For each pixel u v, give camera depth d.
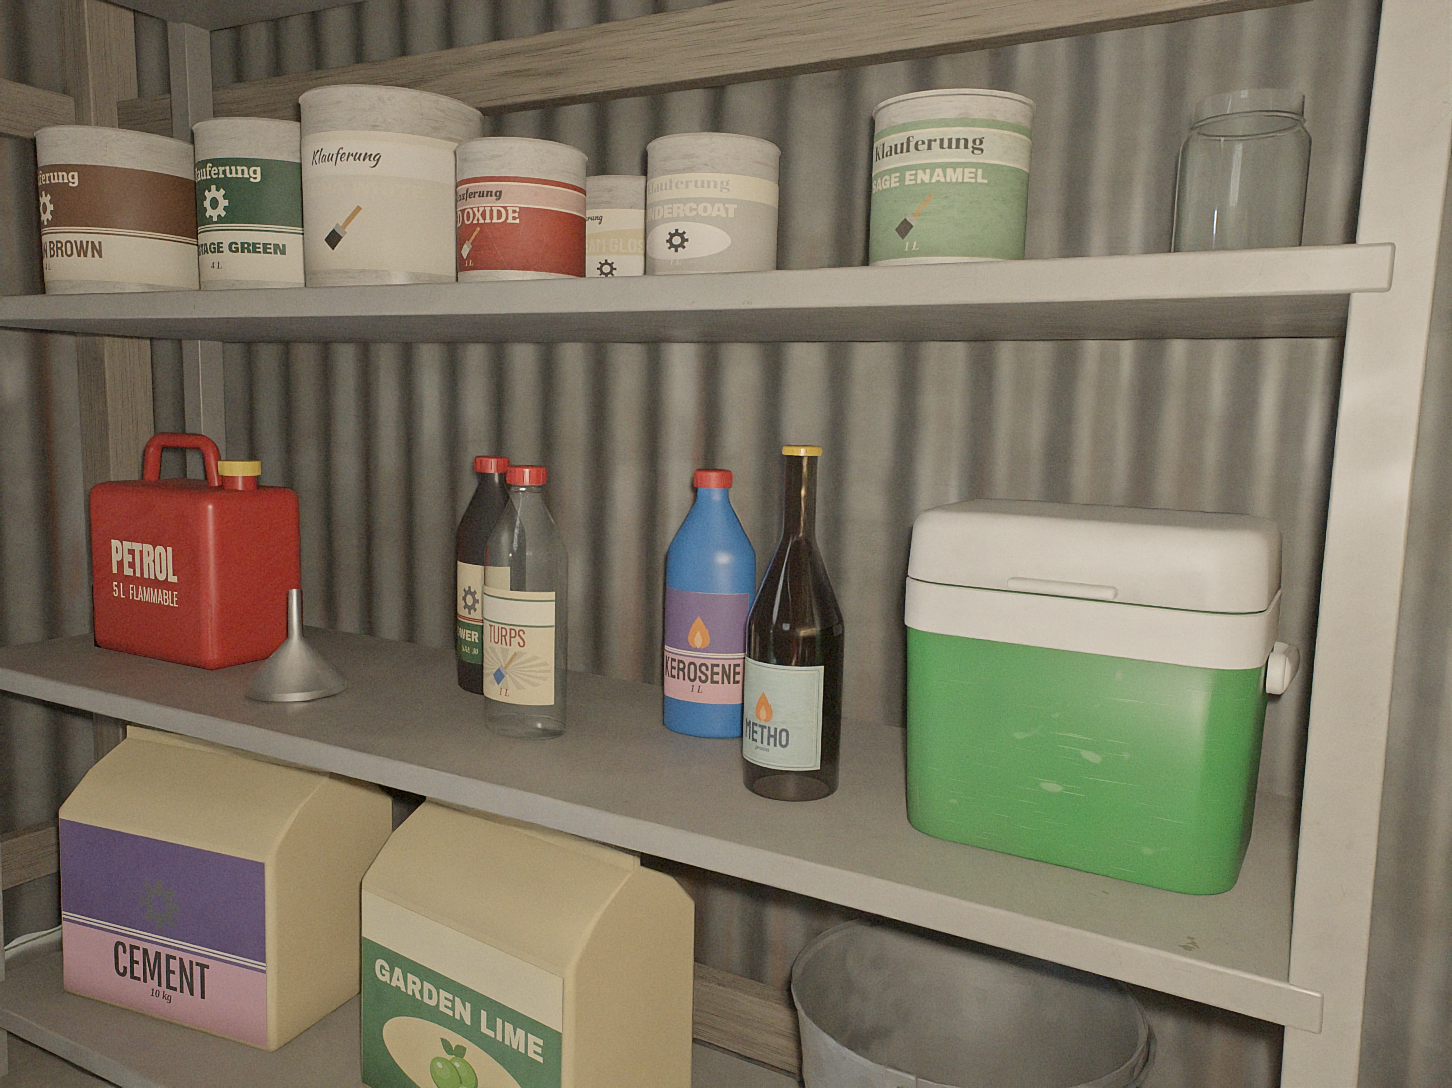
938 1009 1.043
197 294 1.039
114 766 1.356
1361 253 0.584
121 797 1.315
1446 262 0.907
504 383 1.377
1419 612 0.936
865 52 1.072
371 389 1.488
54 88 1.632
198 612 1.251
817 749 0.887
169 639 1.280
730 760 0.994
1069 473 1.052
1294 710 0.990
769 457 1.215
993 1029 1.030
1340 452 0.598
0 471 1.617
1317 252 0.593
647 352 1.286
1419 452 0.927
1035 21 0.994
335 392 1.523
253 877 1.217
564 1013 0.986
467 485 1.425
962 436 1.113
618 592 1.326
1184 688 0.725
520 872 1.076
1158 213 1.002
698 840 0.821
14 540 1.638
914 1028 1.042
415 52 1.397
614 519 1.316
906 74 1.107
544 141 0.920
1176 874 0.743
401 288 0.915
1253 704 0.730
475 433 1.416
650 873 1.057
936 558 0.799
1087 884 0.756
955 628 0.794
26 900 1.701
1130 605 0.736
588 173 1.302
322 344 1.543
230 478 1.277
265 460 1.609
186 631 1.264
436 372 1.444
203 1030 1.270
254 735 1.059
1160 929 0.694
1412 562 0.937
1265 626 0.723
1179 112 0.981
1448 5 0.559
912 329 0.918
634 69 1.199
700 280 0.777
